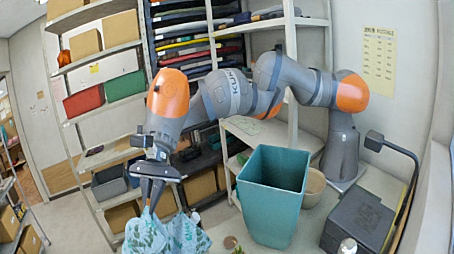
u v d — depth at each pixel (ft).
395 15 1.757
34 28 4.832
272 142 4.072
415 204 1.180
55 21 2.793
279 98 2.199
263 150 2.228
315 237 1.939
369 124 2.712
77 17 3.373
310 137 3.976
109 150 4.784
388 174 2.378
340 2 2.624
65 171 7.151
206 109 1.836
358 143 2.746
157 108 1.494
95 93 4.019
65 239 4.835
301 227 2.130
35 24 4.813
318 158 3.320
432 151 1.094
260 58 2.170
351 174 2.495
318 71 2.187
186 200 6.201
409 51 1.706
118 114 8.327
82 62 3.466
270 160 2.213
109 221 4.833
